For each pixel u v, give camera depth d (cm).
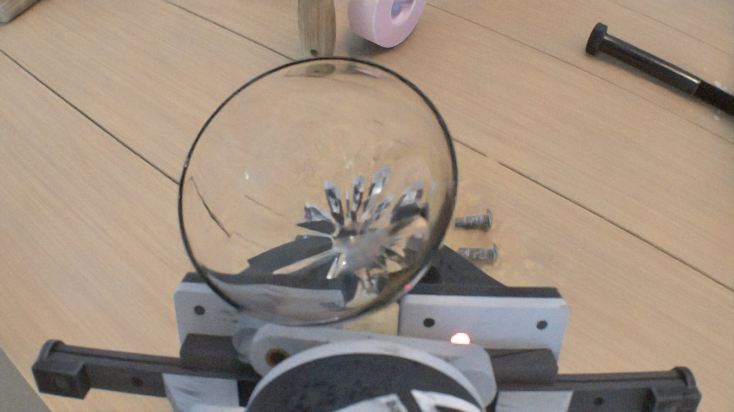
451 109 38.1
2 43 43.7
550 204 32.5
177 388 13.2
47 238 30.1
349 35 43.9
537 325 13.9
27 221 30.8
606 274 29.3
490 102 38.7
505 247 30.4
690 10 50.1
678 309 27.7
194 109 37.6
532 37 44.6
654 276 29.2
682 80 39.5
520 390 13.5
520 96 39.3
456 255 18.7
